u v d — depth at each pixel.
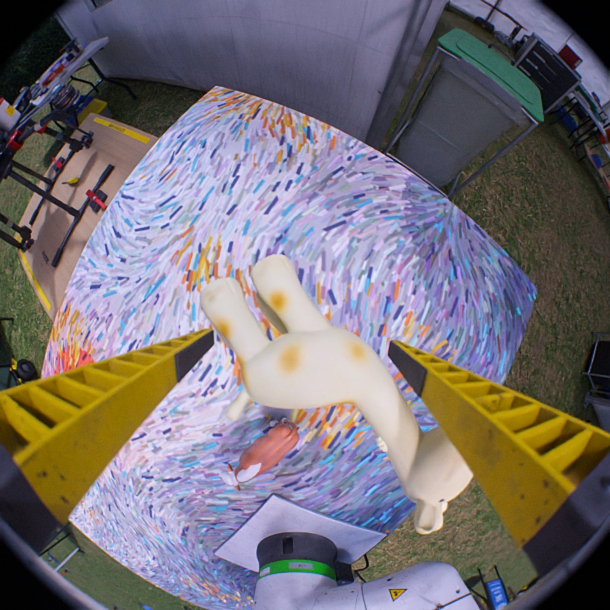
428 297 0.355
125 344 0.342
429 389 0.077
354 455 0.338
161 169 0.362
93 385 0.054
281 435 0.274
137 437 0.331
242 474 0.260
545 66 0.655
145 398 0.060
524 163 1.225
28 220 0.639
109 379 0.053
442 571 0.146
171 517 0.320
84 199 0.647
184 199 0.358
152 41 0.713
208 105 0.373
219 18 0.530
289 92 0.935
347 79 0.709
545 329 1.155
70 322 0.341
